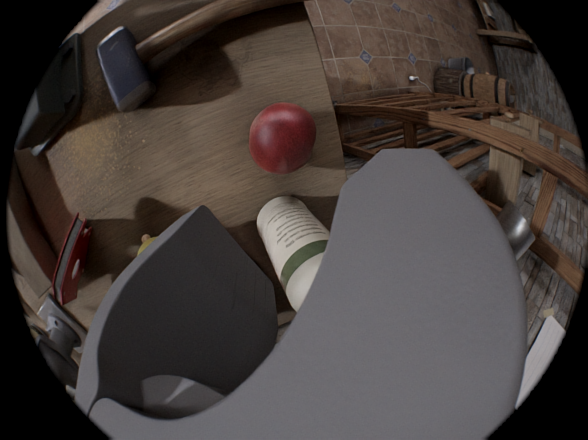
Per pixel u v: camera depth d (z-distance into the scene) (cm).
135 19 10.2
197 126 19.6
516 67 108.2
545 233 29.4
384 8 86.8
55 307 16.6
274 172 20.2
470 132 37.9
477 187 47.1
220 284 7.5
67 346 15.7
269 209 24.8
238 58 17.8
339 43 94.3
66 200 15.2
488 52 128.5
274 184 25.4
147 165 19.1
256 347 8.5
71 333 18.6
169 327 5.2
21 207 8.6
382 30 95.5
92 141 14.8
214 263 7.7
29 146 6.9
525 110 134.1
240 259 9.6
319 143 25.1
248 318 8.5
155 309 5.0
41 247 12.6
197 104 18.6
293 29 17.8
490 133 32.0
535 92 99.0
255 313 8.9
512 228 5.3
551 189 18.8
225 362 6.7
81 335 21.1
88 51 8.9
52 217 14.4
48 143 10.4
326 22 85.8
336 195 29.1
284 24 17.2
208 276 7.1
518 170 33.2
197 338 6.1
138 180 19.2
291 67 20.0
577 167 9.5
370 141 101.0
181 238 6.4
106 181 17.5
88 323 22.2
